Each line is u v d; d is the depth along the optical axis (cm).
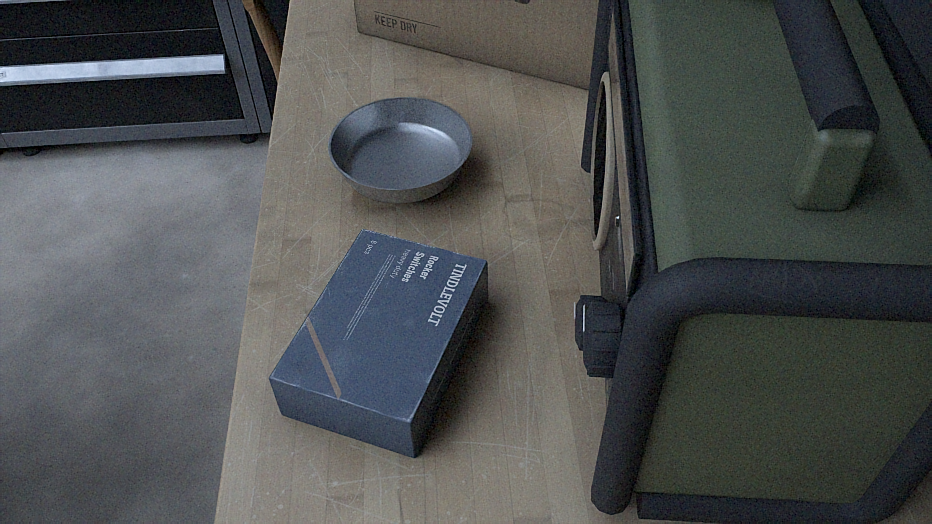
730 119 39.3
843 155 32.7
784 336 33.8
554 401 51.3
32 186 208.2
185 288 184.2
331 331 50.2
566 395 51.5
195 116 205.9
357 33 79.5
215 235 195.1
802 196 34.5
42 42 188.0
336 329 50.3
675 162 37.5
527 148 67.5
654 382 35.7
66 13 183.1
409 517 46.4
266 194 64.5
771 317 33.0
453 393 51.8
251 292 57.8
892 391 36.0
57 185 208.2
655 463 42.1
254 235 194.9
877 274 31.0
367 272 53.4
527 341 54.4
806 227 34.4
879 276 30.9
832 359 34.6
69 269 188.9
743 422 38.7
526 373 52.7
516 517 46.2
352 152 65.6
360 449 49.3
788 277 31.0
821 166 33.2
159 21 186.0
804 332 33.5
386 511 46.6
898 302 30.8
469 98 72.2
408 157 65.2
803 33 35.6
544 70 72.9
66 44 188.8
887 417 37.5
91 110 202.6
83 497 150.9
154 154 215.5
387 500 47.1
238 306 180.4
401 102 66.6
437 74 74.7
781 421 38.4
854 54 42.7
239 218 198.8
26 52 189.7
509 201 63.4
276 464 48.8
